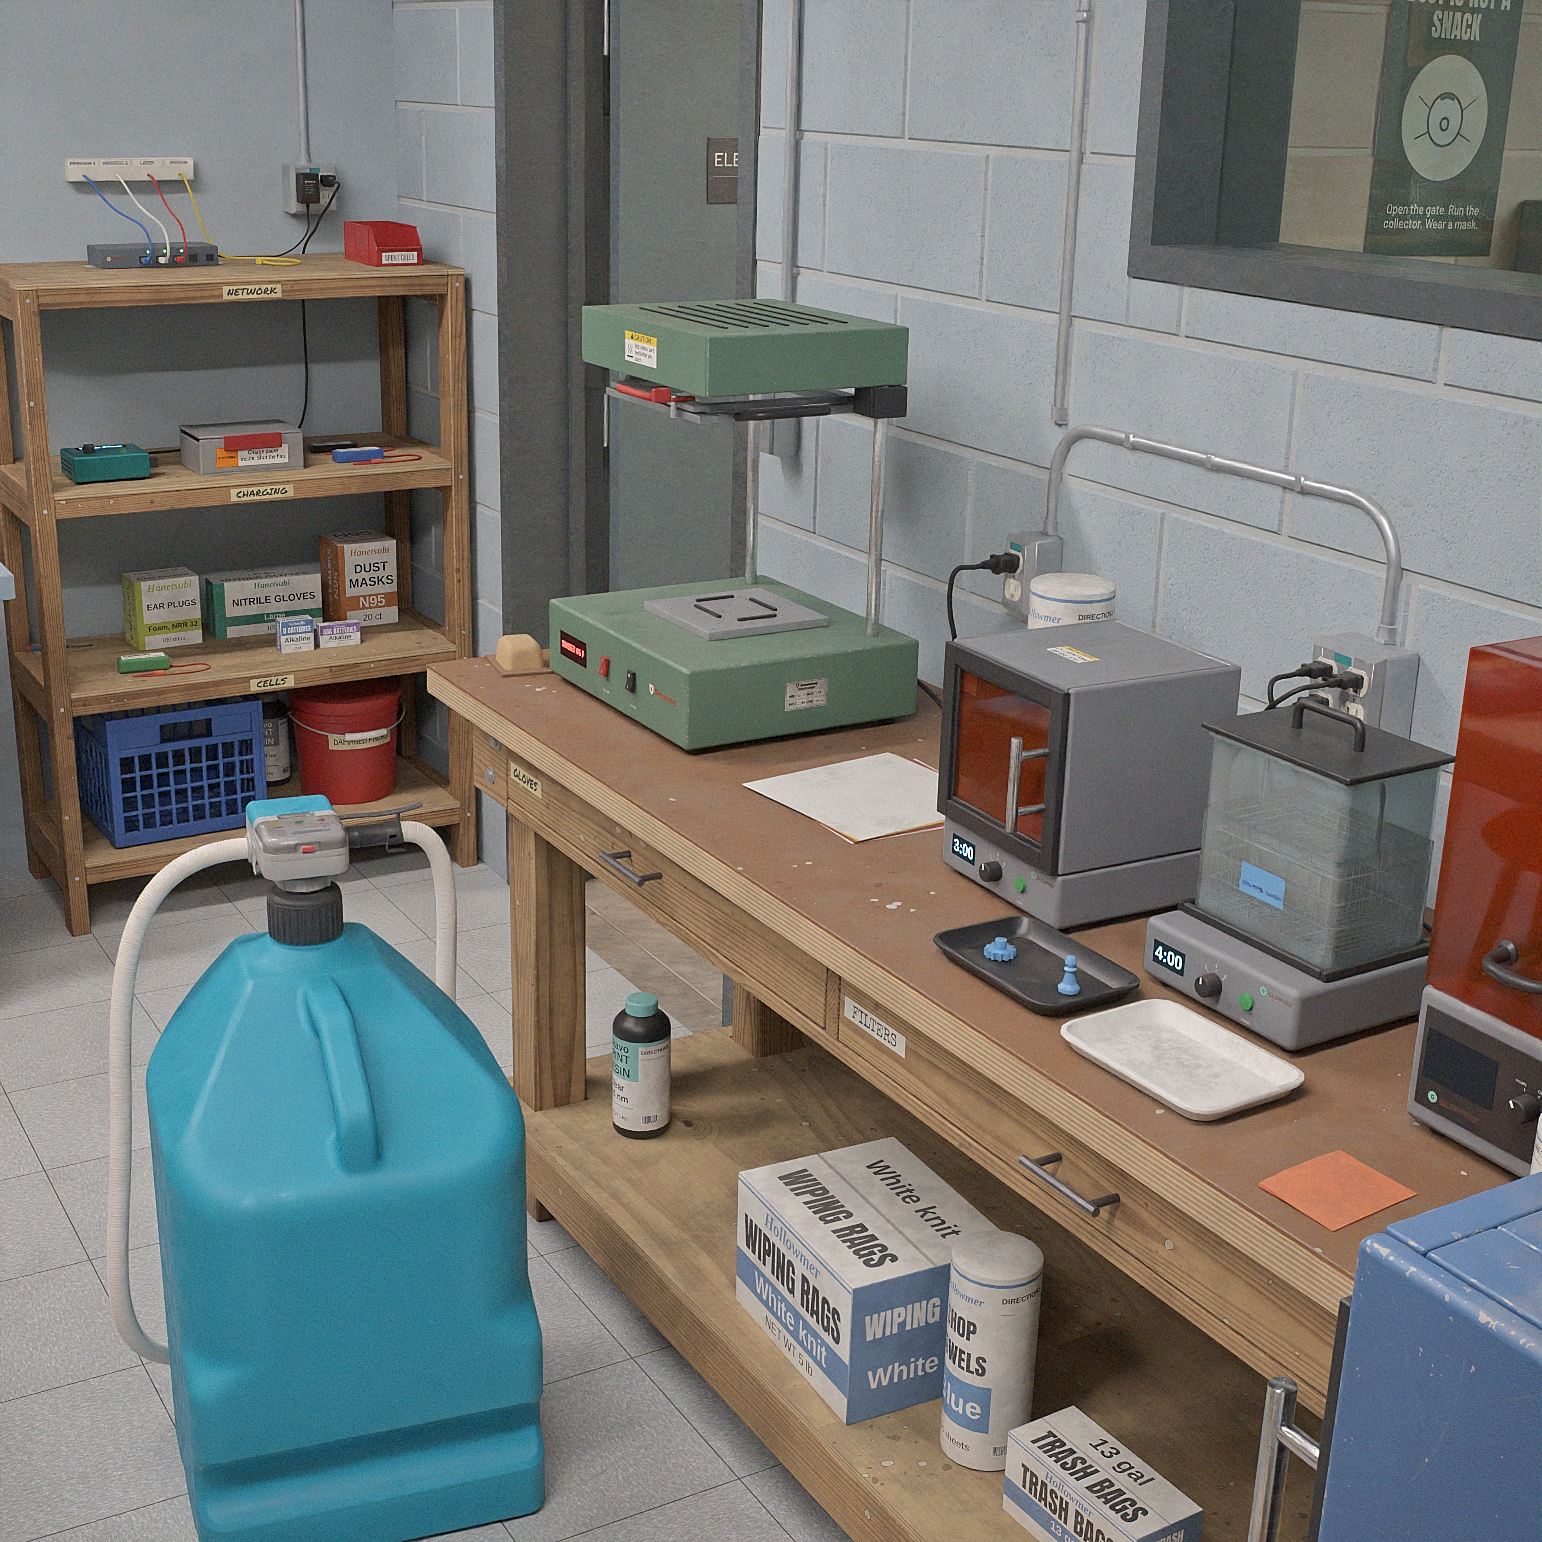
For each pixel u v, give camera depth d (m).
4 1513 2.606
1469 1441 0.711
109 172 4.288
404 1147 2.451
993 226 2.806
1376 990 1.962
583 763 2.694
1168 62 2.471
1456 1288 0.714
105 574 4.557
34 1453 2.721
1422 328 2.198
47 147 4.241
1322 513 2.362
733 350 2.608
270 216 4.511
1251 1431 2.507
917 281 2.976
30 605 4.494
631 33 4.105
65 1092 3.669
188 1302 2.426
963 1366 2.393
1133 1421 2.522
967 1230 2.569
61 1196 3.336
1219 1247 1.798
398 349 4.667
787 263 3.240
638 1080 3.119
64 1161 3.441
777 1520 2.636
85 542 4.514
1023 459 2.824
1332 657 2.292
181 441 4.316
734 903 2.481
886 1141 2.778
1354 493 2.306
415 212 4.562
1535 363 2.079
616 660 2.850
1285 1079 1.877
